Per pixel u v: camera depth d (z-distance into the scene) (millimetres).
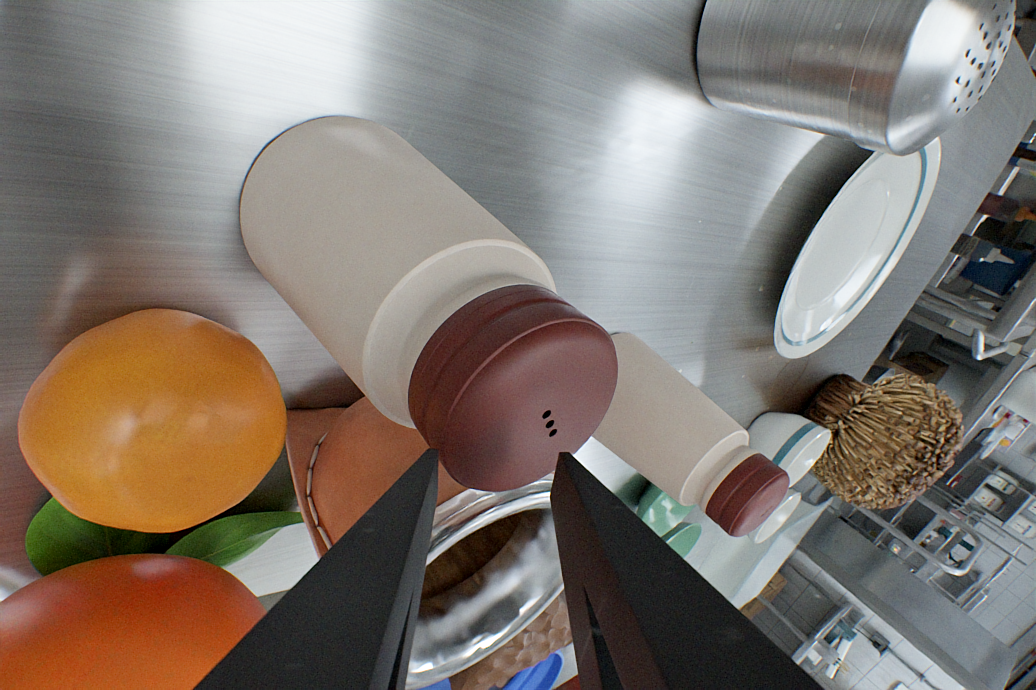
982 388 2826
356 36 137
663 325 301
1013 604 5810
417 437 150
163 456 116
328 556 53
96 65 111
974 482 6072
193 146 129
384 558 54
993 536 5949
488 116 170
